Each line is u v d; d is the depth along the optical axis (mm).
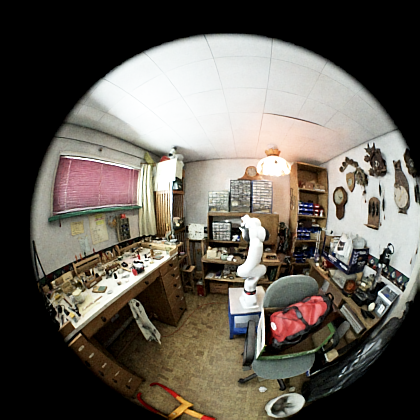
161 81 249
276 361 411
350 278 676
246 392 321
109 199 811
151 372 383
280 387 292
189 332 1044
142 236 1419
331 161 1226
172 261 1145
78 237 484
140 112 489
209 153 1674
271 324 552
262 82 339
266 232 923
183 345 845
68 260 342
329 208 1482
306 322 410
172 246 1240
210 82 361
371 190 595
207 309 1471
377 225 548
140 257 999
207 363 663
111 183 797
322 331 441
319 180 1640
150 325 625
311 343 467
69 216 351
